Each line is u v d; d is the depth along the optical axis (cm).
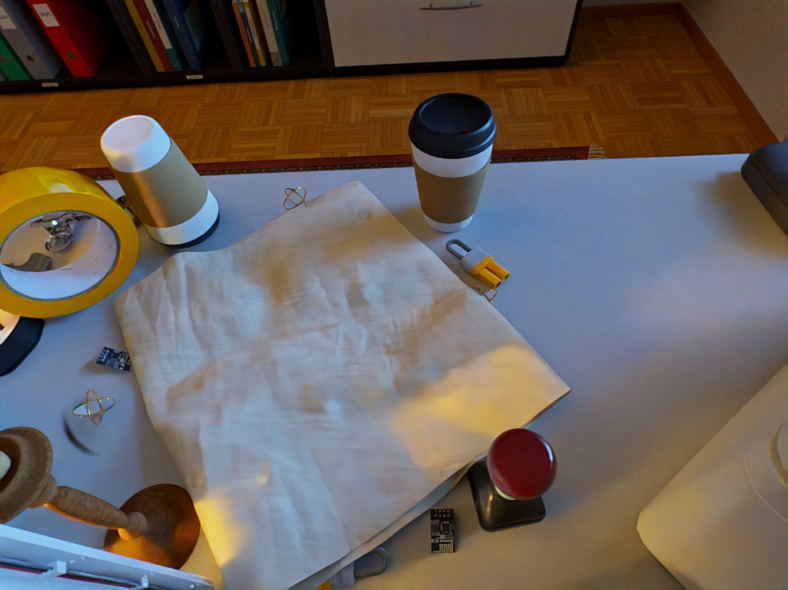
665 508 25.0
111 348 37.4
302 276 39.9
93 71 191.1
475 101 36.7
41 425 35.0
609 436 32.6
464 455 31.4
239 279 40.7
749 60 165.3
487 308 36.1
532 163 48.0
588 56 192.2
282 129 175.4
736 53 171.8
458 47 179.8
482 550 29.1
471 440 32.3
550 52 181.5
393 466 31.5
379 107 179.9
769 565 19.7
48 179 34.5
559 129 167.8
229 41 177.7
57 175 35.3
